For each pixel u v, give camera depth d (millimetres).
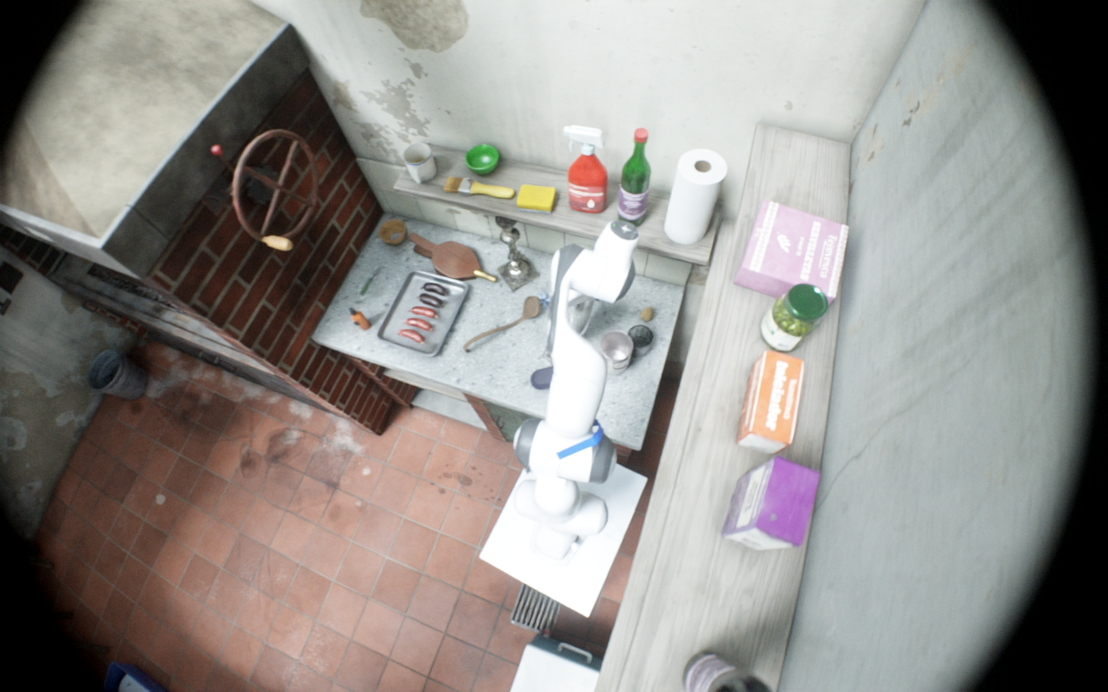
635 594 987
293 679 2064
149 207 1052
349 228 1835
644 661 653
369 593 2211
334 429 2579
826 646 542
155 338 2877
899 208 701
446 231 1944
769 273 831
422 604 2174
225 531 2387
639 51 1030
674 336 2117
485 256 1874
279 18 1261
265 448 2566
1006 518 328
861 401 670
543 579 1518
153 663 2112
